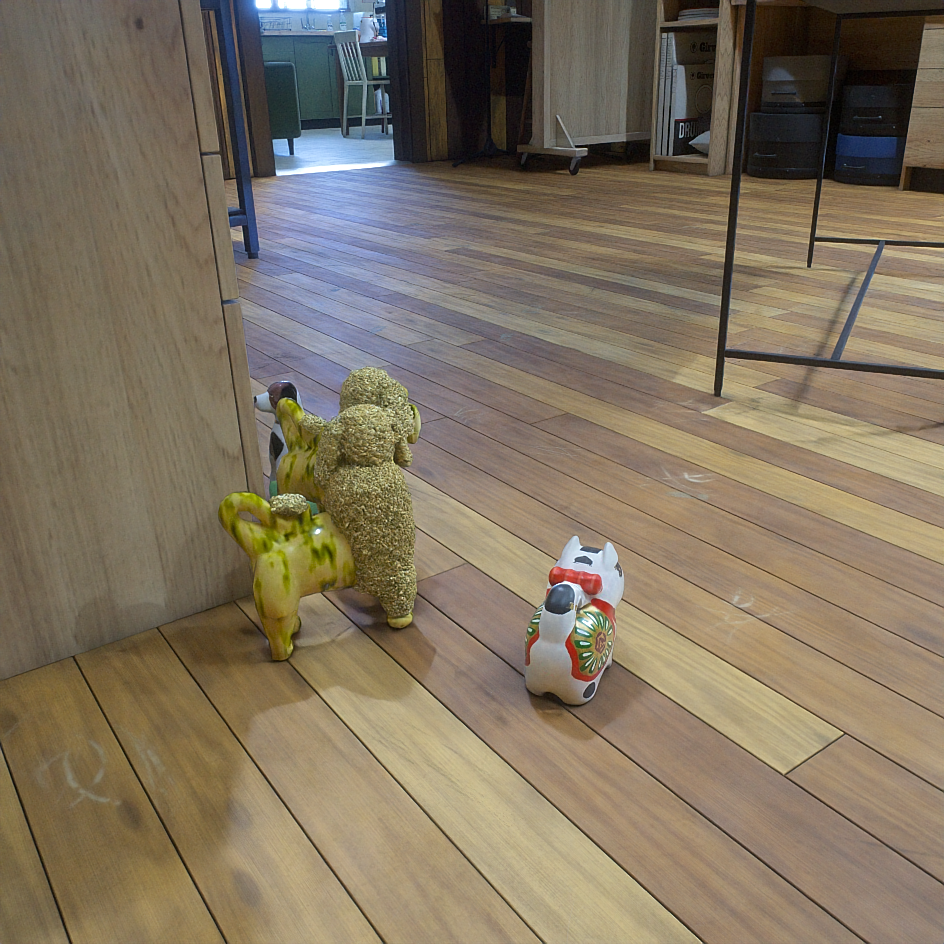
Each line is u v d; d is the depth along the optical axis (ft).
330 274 8.515
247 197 9.070
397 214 11.979
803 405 4.975
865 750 2.481
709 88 15.762
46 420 2.691
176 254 2.759
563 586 2.622
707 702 2.683
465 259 9.029
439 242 9.956
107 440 2.816
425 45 17.915
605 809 2.306
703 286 7.686
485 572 3.407
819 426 4.684
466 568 3.437
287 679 2.833
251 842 2.235
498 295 7.562
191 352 2.884
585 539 3.625
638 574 3.366
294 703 2.724
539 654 2.618
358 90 31.037
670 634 3.007
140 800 2.374
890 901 2.034
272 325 6.835
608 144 19.861
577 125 16.075
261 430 4.822
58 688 2.819
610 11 15.713
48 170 2.487
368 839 2.235
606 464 4.302
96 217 2.595
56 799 2.384
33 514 2.756
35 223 2.509
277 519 2.795
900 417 4.774
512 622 3.095
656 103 15.735
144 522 2.972
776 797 2.330
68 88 2.452
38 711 2.719
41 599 2.853
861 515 3.759
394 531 2.902
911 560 3.413
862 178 13.545
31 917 2.050
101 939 1.993
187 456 2.987
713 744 2.517
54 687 2.824
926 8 6.970
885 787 2.353
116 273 2.675
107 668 2.909
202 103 2.672
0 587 2.768
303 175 16.861
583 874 2.122
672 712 2.645
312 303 7.458
